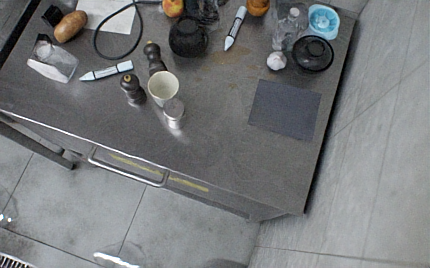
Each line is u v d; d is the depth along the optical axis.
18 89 0.930
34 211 1.684
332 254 0.629
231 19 1.004
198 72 0.955
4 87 0.930
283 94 0.935
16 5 1.024
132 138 0.897
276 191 0.866
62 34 0.935
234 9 1.014
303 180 0.875
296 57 0.884
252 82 0.949
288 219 1.100
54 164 1.751
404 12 0.688
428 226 0.379
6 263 1.737
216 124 0.913
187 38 0.879
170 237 1.663
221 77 0.952
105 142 0.893
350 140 0.750
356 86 0.848
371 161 0.597
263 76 0.955
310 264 0.732
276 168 0.883
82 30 0.984
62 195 1.709
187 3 0.970
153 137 0.899
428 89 0.484
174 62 0.962
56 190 1.715
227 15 1.008
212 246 1.655
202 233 1.671
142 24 0.987
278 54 0.926
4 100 0.920
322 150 0.967
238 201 1.004
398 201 0.460
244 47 0.979
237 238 1.667
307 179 0.876
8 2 1.024
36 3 1.058
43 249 1.636
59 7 1.004
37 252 1.632
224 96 0.936
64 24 0.927
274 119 0.916
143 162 0.931
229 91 0.941
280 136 0.907
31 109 0.914
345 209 0.641
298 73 0.920
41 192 1.711
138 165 1.015
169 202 1.709
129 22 0.994
